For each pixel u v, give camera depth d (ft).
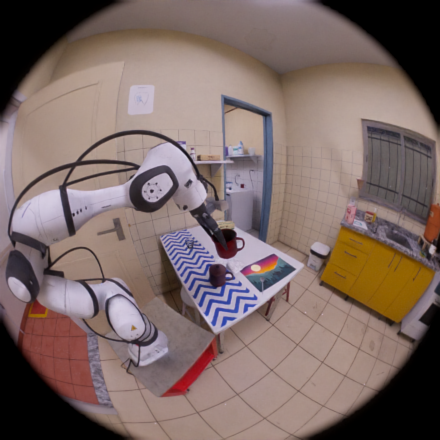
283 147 5.776
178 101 2.917
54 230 0.427
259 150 7.526
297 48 1.868
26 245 0.251
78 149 1.328
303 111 4.430
